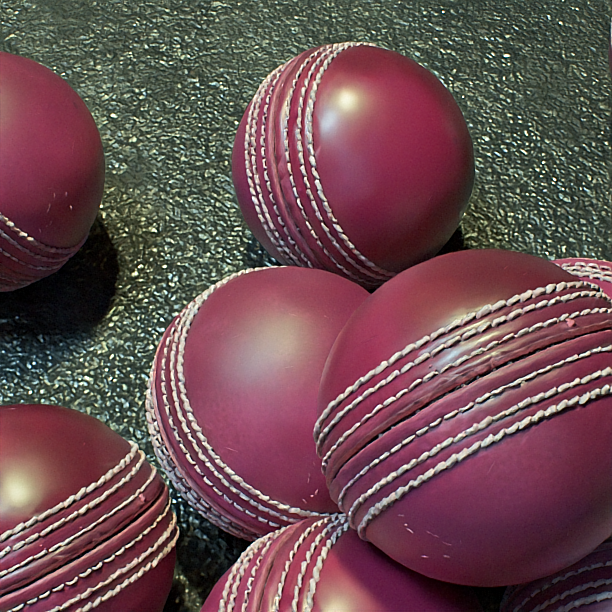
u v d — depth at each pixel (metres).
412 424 0.236
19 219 0.345
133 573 0.282
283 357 0.294
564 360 0.236
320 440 0.259
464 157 0.357
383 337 0.247
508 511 0.235
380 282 0.370
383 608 0.261
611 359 0.242
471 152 0.363
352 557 0.270
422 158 0.343
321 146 0.340
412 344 0.241
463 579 0.253
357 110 0.341
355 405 0.246
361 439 0.243
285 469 0.294
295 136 0.343
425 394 0.235
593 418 0.236
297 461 0.293
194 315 0.314
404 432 0.237
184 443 0.303
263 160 0.349
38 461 0.279
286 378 0.293
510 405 0.233
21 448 0.281
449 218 0.357
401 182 0.342
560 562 0.249
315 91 0.345
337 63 0.351
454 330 0.239
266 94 0.357
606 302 0.256
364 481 0.246
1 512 0.271
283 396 0.292
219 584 0.283
